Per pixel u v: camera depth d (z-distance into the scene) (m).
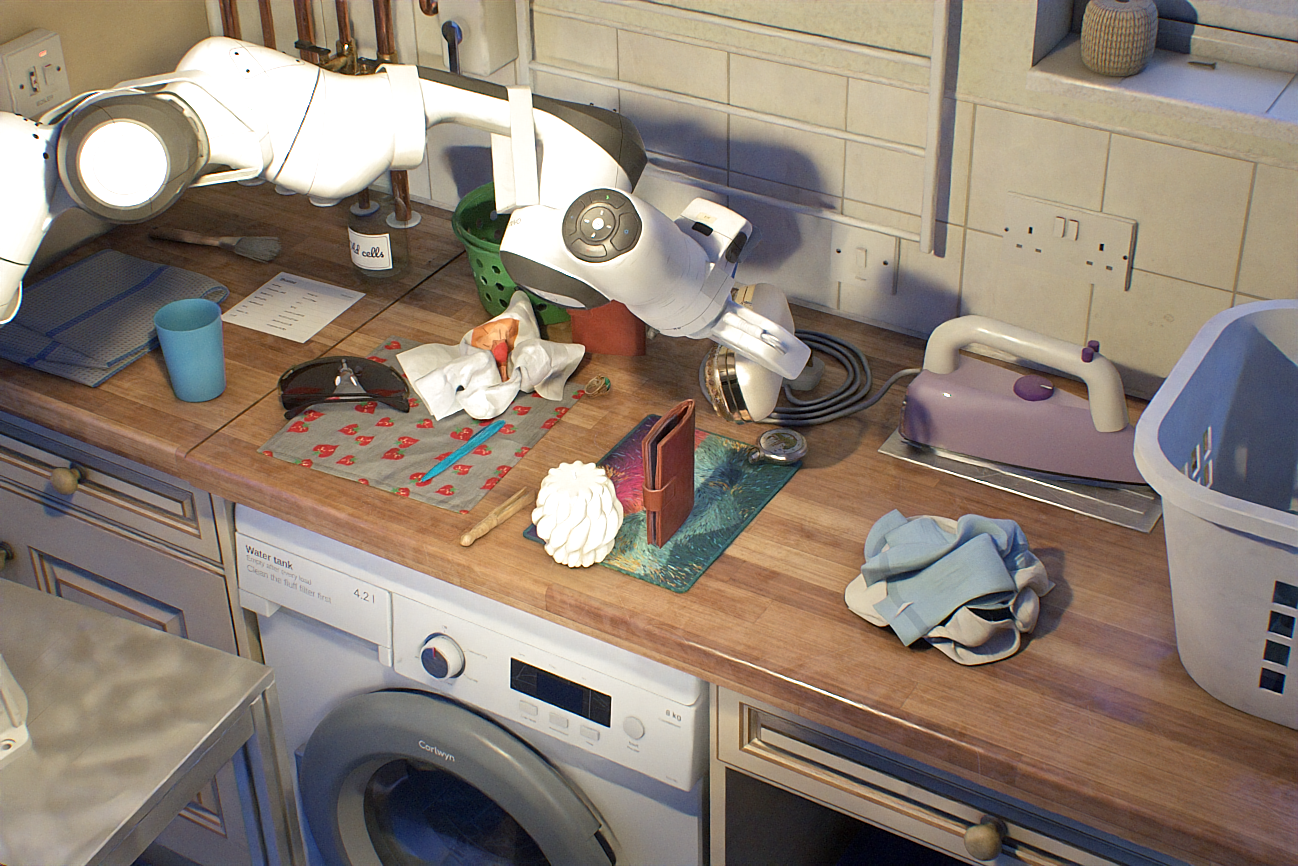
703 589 1.890
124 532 2.321
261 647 2.297
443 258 2.468
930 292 2.241
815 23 2.148
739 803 1.994
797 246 2.311
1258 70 2.009
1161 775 1.659
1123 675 1.768
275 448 2.115
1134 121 2.002
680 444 1.910
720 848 1.997
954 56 2.076
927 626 1.796
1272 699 1.690
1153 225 2.049
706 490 2.023
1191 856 1.620
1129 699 1.740
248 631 2.266
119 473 2.273
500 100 1.737
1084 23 2.003
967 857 1.804
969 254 2.188
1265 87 1.973
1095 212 2.071
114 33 2.474
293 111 1.649
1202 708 1.728
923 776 1.796
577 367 2.239
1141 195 2.039
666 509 1.925
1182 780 1.653
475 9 2.298
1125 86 1.984
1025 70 2.040
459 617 2.026
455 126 2.509
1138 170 2.027
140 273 2.421
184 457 2.116
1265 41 2.003
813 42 2.119
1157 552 1.919
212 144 1.648
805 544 1.946
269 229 2.548
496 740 2.065
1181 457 1.732
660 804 2.018
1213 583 1.644
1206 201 2.003
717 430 2.122
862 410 2.147
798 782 1.878
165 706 1.861
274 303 2.383
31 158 1.617
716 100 2.270
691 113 2.298
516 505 1.998
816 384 2.186
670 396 2.182
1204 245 2.028
